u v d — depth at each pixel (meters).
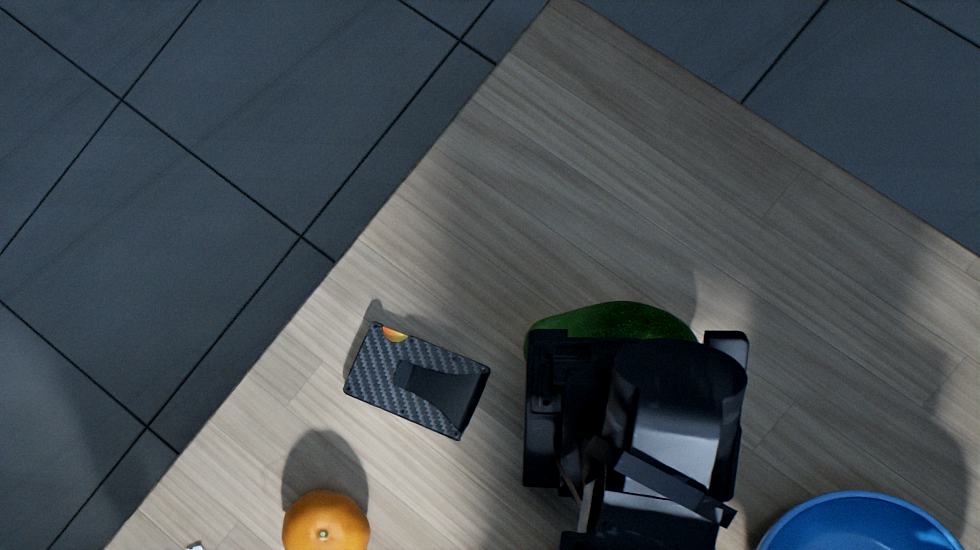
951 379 0.876
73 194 2.000
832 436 0.892
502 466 0.950
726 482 0.775
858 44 1.715
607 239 0.950
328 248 1.878
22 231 2.016
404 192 0.996
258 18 1.953
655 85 0.954
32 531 1.949
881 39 1.708
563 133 0.968
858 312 0.897
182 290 1.931
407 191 0.995
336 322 0.997
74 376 1.962
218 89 1.956
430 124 1.860
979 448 0.866
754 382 0.910
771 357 0.909
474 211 0.979
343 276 1.000
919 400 0.880
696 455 0.615
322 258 1.879
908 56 1.696
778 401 0.904
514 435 0.950
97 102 2.008
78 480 1.939
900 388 0.884
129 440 1.925
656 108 0.952
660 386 0.629
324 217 1.886
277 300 1.889
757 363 0.911
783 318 0.910
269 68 1.938
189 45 1.978
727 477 0.774
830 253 0.907
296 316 1.007
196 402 1.904
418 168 0.995
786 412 0.902
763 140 0.928
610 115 0.960
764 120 0.930
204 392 1.902
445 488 0.959
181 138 1.963
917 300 0.888
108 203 1.982
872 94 1.702
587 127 0.964
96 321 1.963
